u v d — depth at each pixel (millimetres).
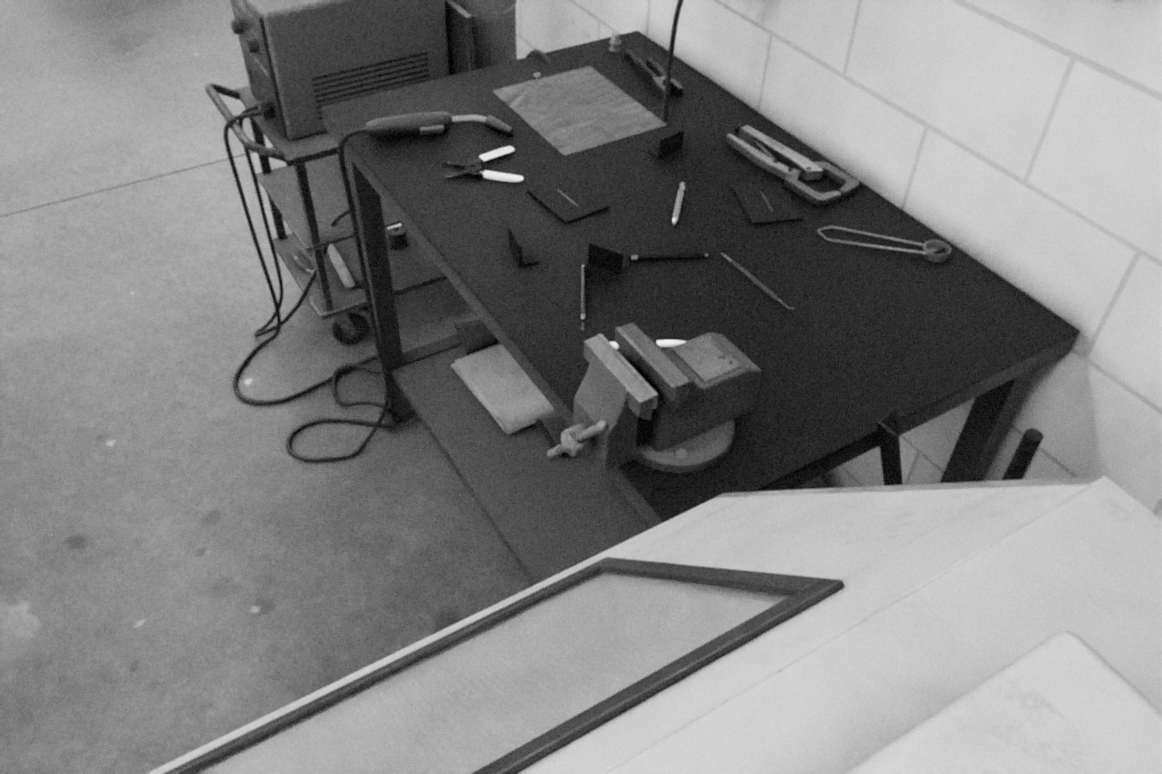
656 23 2163
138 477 2336
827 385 1370
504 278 1532
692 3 2027
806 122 1853
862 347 1432
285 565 2162
